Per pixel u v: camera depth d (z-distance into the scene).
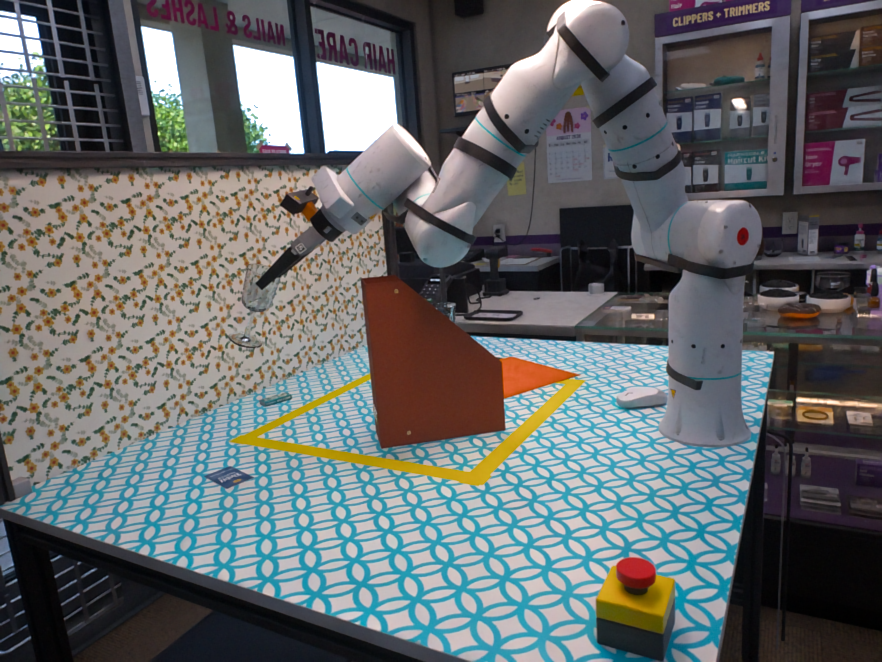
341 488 1.095
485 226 4.359
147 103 2.365
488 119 1.022
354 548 0.907
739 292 1.115
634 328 2.014
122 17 2.167
